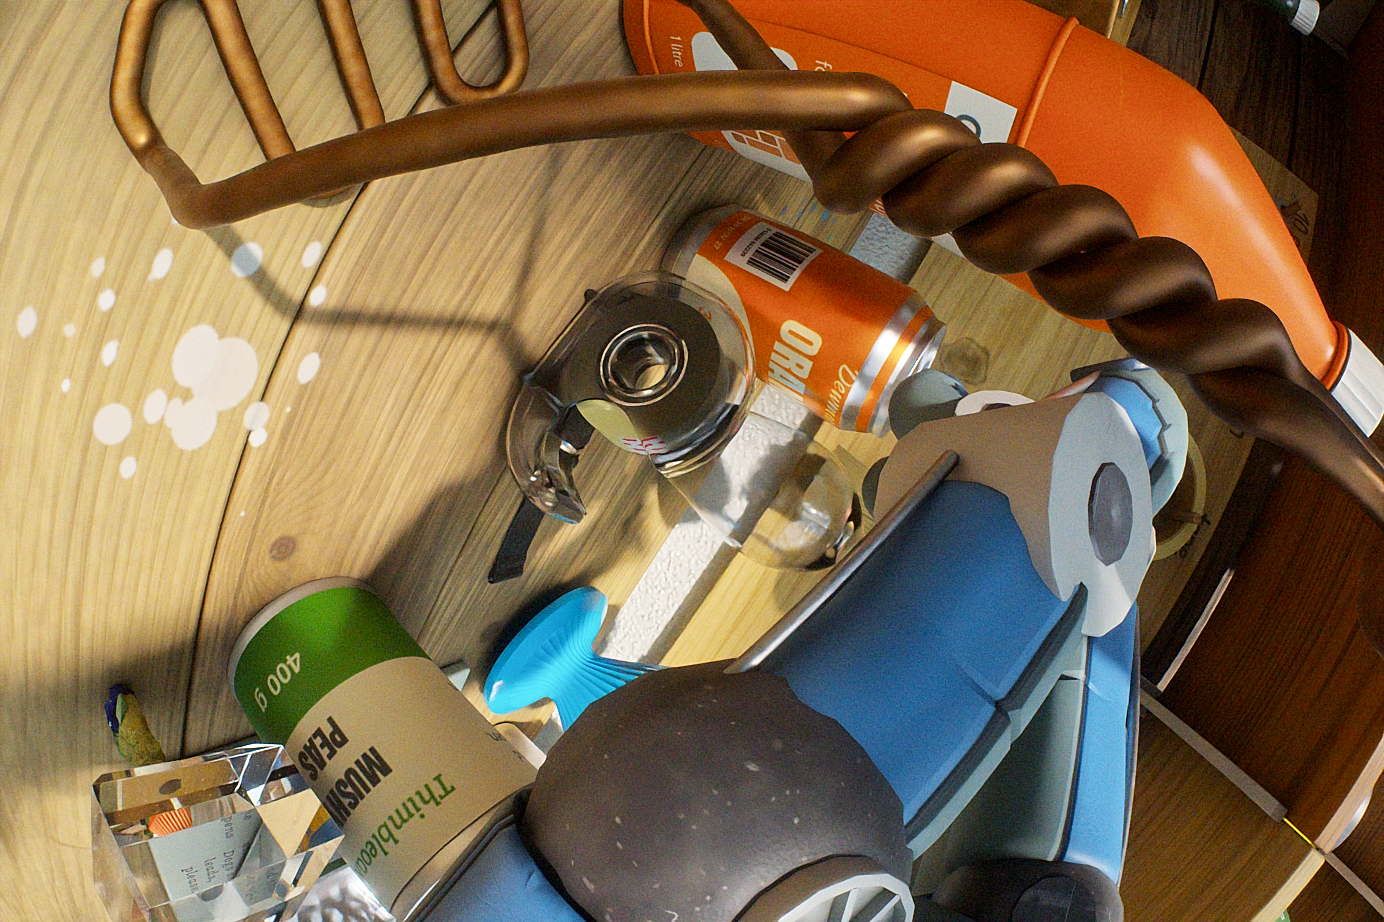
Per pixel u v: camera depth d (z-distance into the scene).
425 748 0.150
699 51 0.136
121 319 0.085
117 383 0.091
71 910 0.111
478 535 0.253
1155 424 0.068
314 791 0.139
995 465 0.059
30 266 0.060
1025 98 0.091
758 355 0.227
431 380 0.180
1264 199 0.073
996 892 0.050
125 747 0.110
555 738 0.528
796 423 0.462
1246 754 0.186
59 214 0.061
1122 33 0.247
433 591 0.248
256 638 0.160
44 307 0.067
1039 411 0.058
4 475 0.071
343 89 0.099
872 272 0.210
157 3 0.050
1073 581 0.052
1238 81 0.287
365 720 0.150
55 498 0.086
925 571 0.055
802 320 0.209
